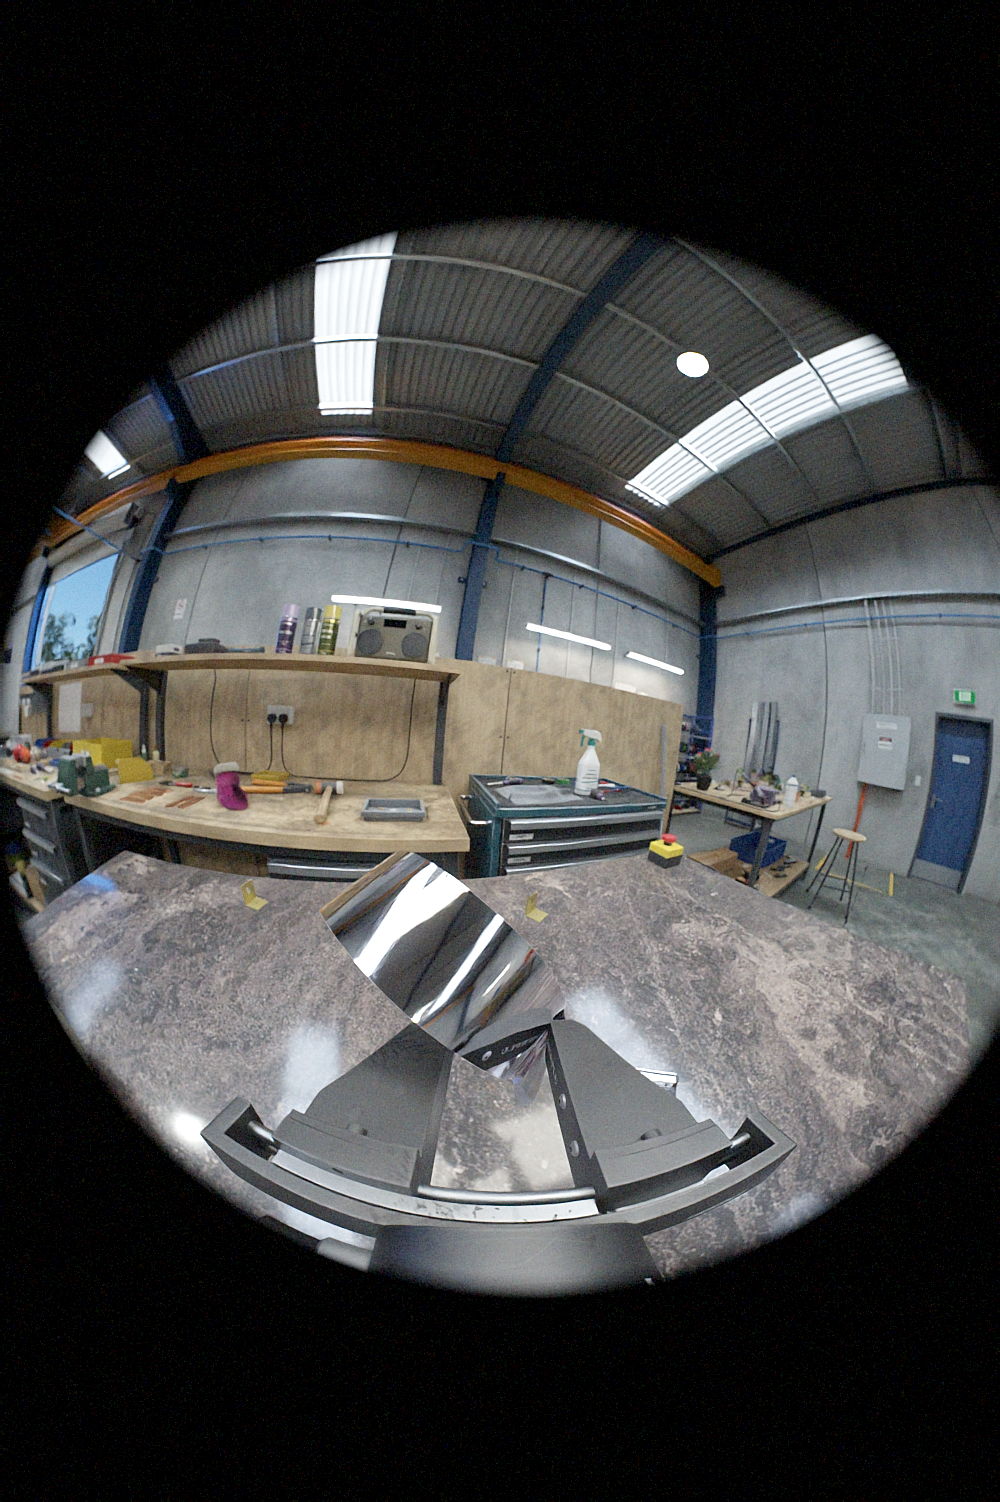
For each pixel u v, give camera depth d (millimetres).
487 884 554
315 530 2247
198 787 542
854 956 234
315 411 1303
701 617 4750
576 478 3265
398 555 2734
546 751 1425
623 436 2335
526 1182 59
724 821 4025
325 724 1017
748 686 4037
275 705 914
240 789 545
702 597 4714
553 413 2093
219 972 160
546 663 3653
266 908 313
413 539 2760
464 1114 122
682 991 282
